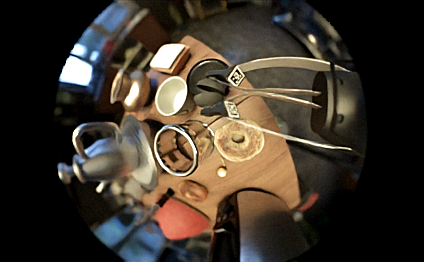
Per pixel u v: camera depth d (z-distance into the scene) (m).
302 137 0.668
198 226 0.169
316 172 0.556
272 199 0.122
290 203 0.132
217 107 0.074
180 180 0.216
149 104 0.224
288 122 0.722
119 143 0.100
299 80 0.605
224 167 0.172
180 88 0.168
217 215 0.138
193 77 0.137
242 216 0.091
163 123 0.212
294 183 0.134
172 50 0.154
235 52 0.793
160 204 0.154
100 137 1.244
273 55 0.663
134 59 0.967
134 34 0.394
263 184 0.160
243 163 0.170
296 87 0.638
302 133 0.666
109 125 0.069
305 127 0.646
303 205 0.262
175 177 0.220
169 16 0.550
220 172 0.162
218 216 0.132
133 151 0.127
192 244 0.753
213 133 0.181
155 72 0.213
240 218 0.088
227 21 0.717
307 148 0.300
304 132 0.655
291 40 0.482
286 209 0.090
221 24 0.755
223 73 0.067
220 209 0.137
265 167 0.158
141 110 0.237
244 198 0.135
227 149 0.151
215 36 0.818
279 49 0.611
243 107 0.163
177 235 0.121
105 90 0.690
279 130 0.146
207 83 0.076
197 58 0.176
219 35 0.802
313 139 0.603
